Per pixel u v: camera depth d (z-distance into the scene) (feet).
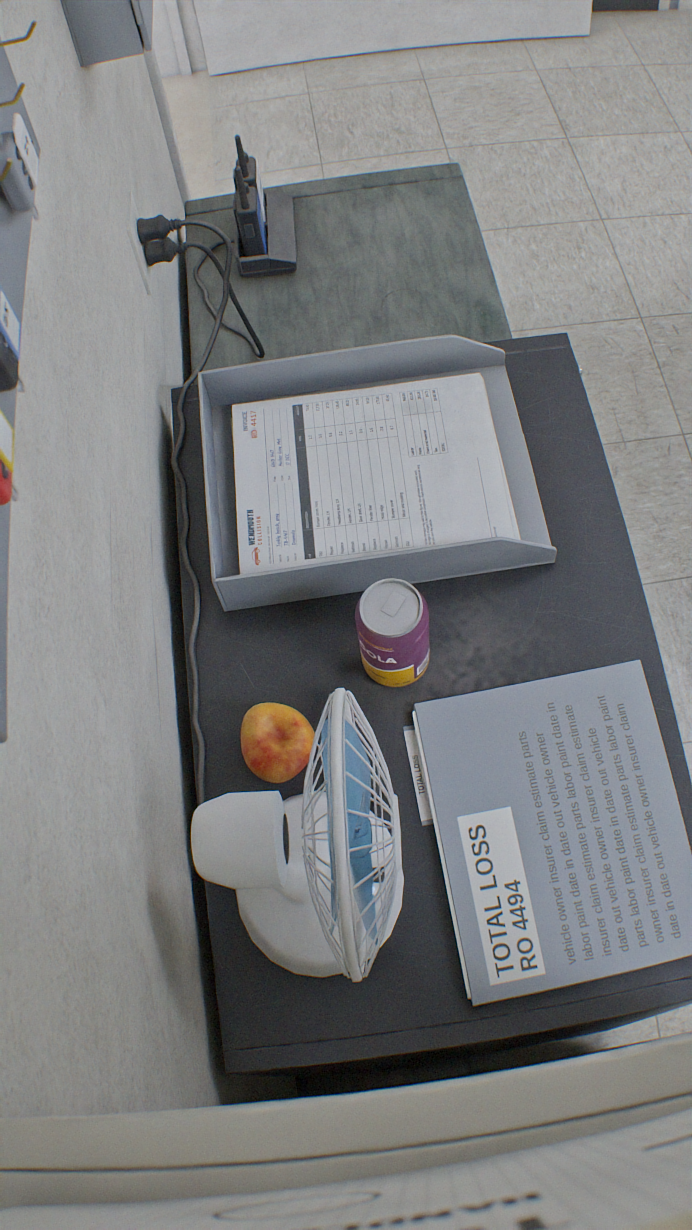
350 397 3.865
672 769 3.227
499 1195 0.751
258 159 8.108
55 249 2.638
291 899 3.016
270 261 4.868
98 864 2.255
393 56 8.660
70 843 2.081
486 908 3.044
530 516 3.645
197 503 3.796
